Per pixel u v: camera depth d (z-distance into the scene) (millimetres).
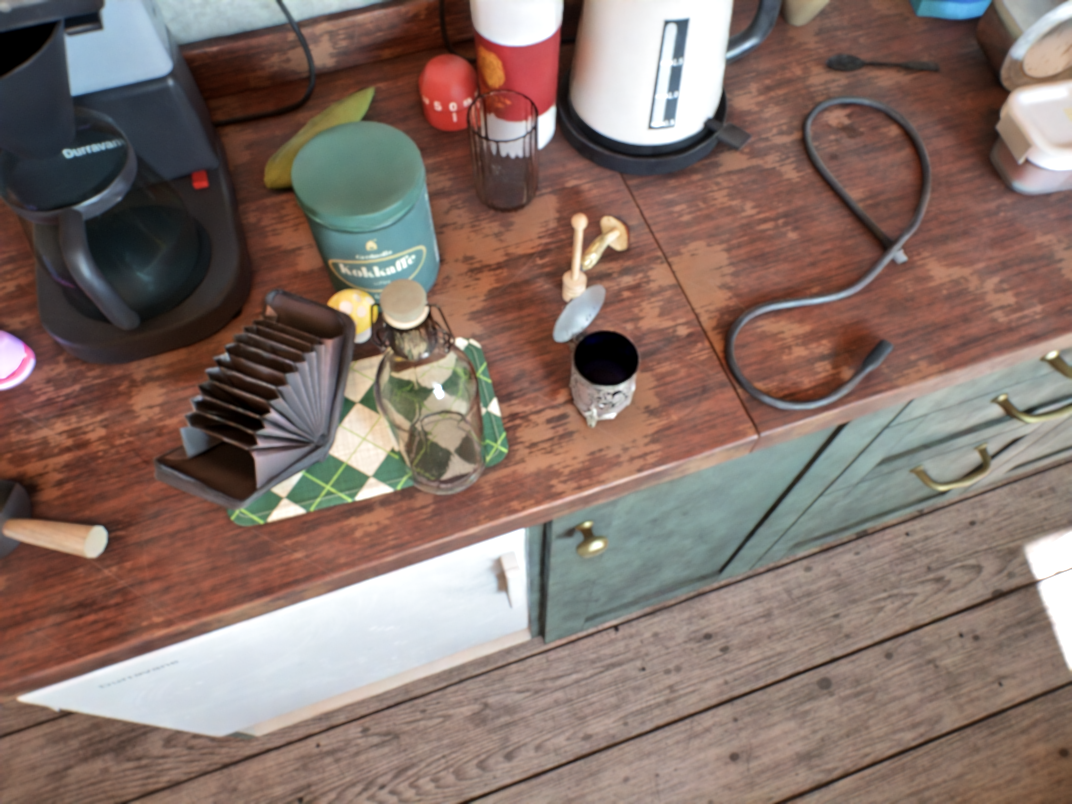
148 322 653
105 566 596
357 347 688
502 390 668
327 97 836
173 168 710
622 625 1456
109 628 574
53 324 652
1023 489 1584
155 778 1334
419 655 1051
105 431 650
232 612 584
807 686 1407
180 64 673
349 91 840
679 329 698
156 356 684
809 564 1511
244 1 772
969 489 1445
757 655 1431
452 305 710
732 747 1360
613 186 777
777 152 799
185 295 662
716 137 756
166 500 621
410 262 662
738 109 828
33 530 577
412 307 429
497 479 630
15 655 565
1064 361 805
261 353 563
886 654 1433
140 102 644
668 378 674
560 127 809
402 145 624
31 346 688
